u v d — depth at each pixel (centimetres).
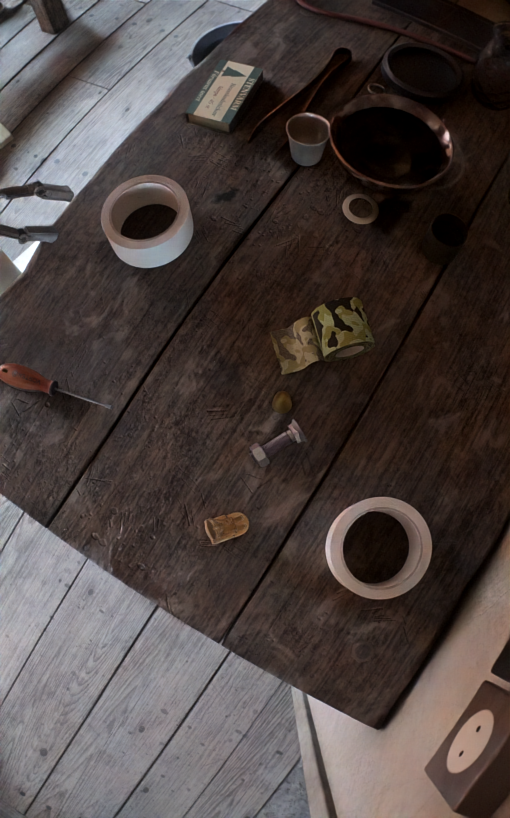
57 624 141.0
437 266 67.5
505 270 67.6
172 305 66.7
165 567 61.4
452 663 53.8
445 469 63.1
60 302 66.9
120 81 172.8
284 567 61.2
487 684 38.0
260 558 61.4
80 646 140.0
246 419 64.3
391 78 71.0
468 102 72.8
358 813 48.1
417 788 41.8
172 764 134.0
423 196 69.5
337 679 58.9
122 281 67.3
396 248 68.0
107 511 62.4
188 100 72.5
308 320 63.9
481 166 70.4
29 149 167.9
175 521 62.3
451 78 72.3
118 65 174.4
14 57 177.5
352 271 67.4
